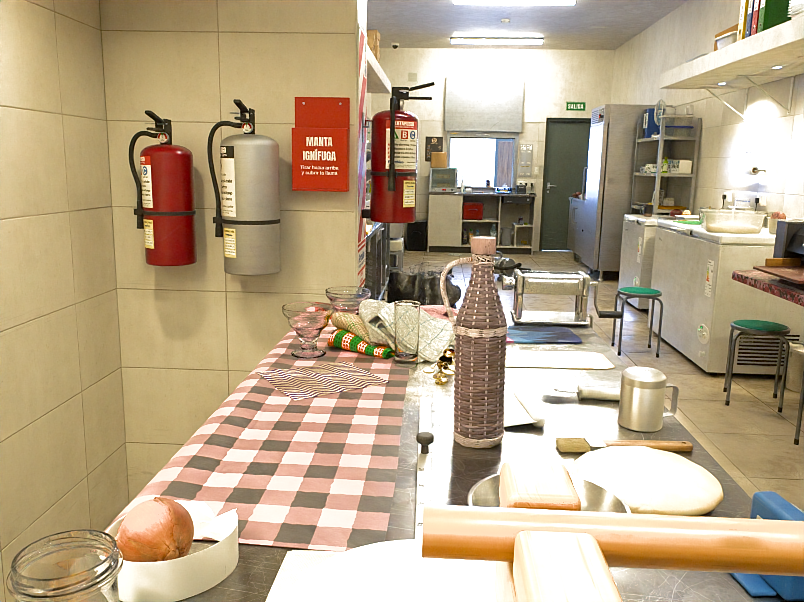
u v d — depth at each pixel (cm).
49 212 201.5
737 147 609.3
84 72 219.0
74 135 214.0
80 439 222.9
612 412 123.3
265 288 242.0
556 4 734.5
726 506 89.6
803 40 376.6
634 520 15.9
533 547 14.6
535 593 13.1
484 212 1107.9
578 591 13.1
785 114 526.3
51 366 204.8
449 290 415.0
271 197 219.4
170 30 227.7
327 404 124.1
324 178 227.9
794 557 15.4
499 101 1070.0
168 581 67.3
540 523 15.8
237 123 219.7
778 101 518.9
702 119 692.9
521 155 1090.2
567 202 1109.0
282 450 103.9
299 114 229.8
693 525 15.8
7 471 185.3
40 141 196.1
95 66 225.8
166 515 70.7
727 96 634.0
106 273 237.0
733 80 545.3
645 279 643.5
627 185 798.9
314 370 143.7
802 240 353.2
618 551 15.6
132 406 252.7
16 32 183.9
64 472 213.8
